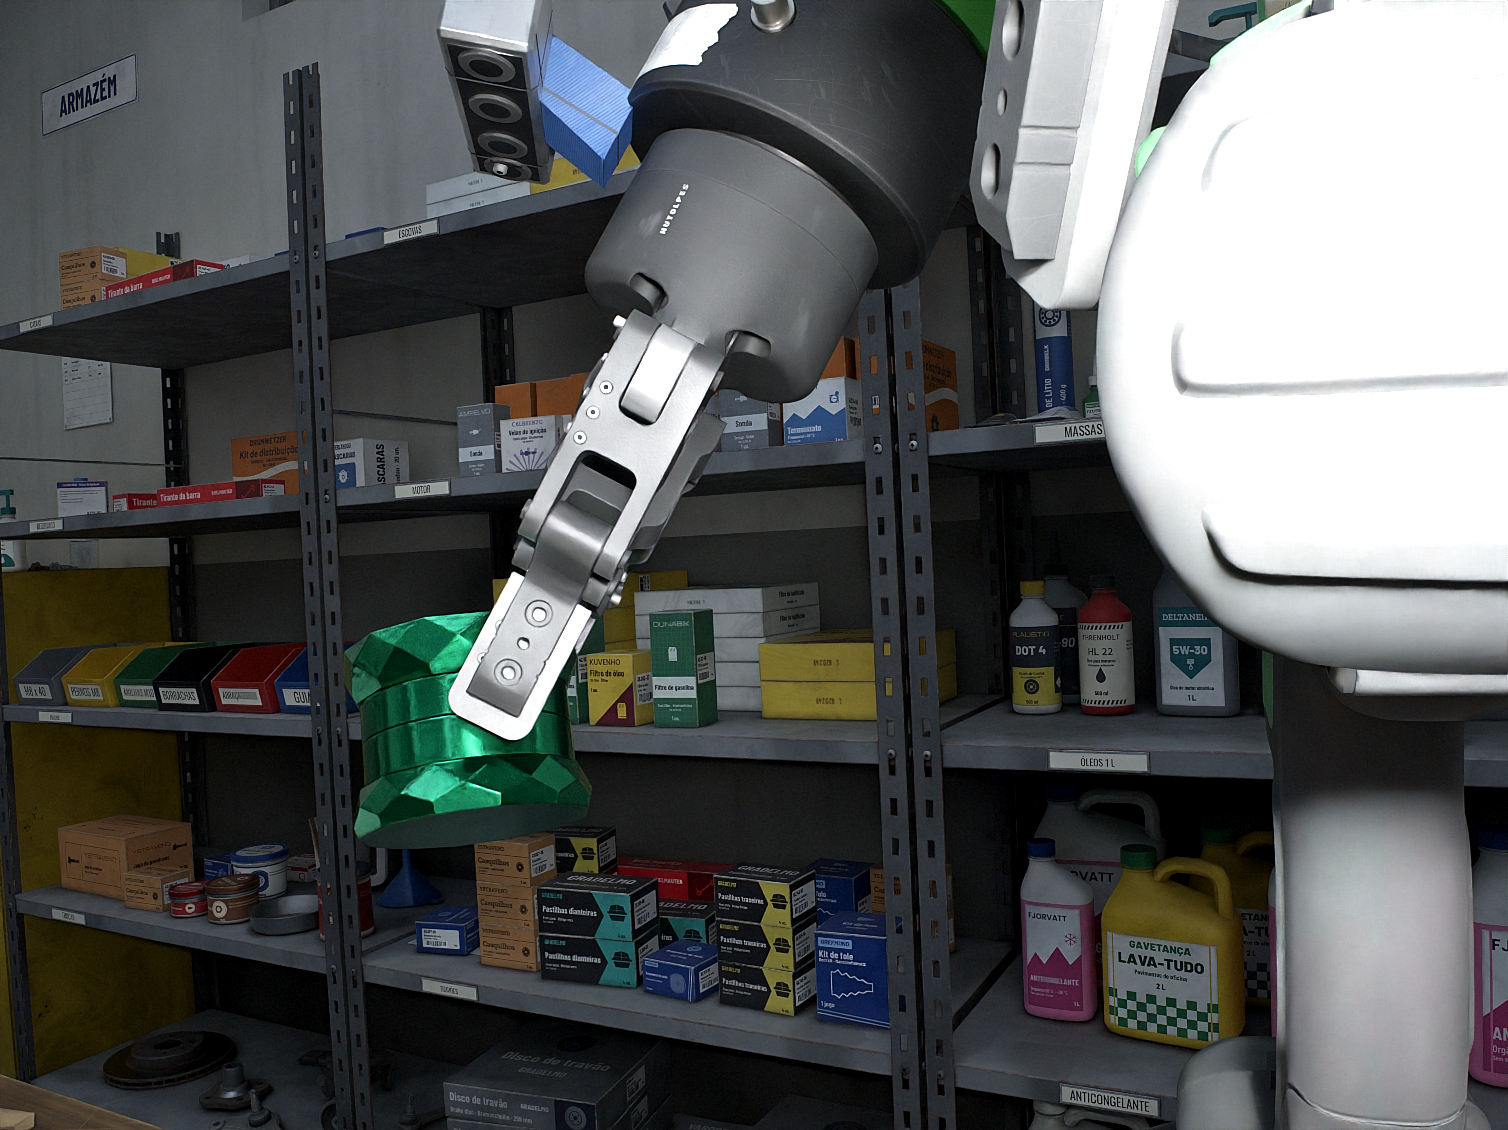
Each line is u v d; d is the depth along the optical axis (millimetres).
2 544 2564
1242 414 78
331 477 1907
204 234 2752
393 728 298
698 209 310
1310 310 74
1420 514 74
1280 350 75
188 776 2839
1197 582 87
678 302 306
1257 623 86
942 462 1550
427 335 2434
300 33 2586
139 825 2461
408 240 1818
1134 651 1793
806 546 2045
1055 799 1704
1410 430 73
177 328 2340
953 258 1906
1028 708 1636
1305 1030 144
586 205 1677
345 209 2534
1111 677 1584
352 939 1920
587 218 1742
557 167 1881
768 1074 2113
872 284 374
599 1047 2091
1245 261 77
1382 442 74
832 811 2038
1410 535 74
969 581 1912
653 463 272
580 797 309
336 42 2534
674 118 329
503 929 1872
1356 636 83
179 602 2798
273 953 2017
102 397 2945
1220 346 77
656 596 1895
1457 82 70
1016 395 1866
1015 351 1856
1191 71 1281
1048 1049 1472
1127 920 1484
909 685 1481
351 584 2557
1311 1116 144
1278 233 75
